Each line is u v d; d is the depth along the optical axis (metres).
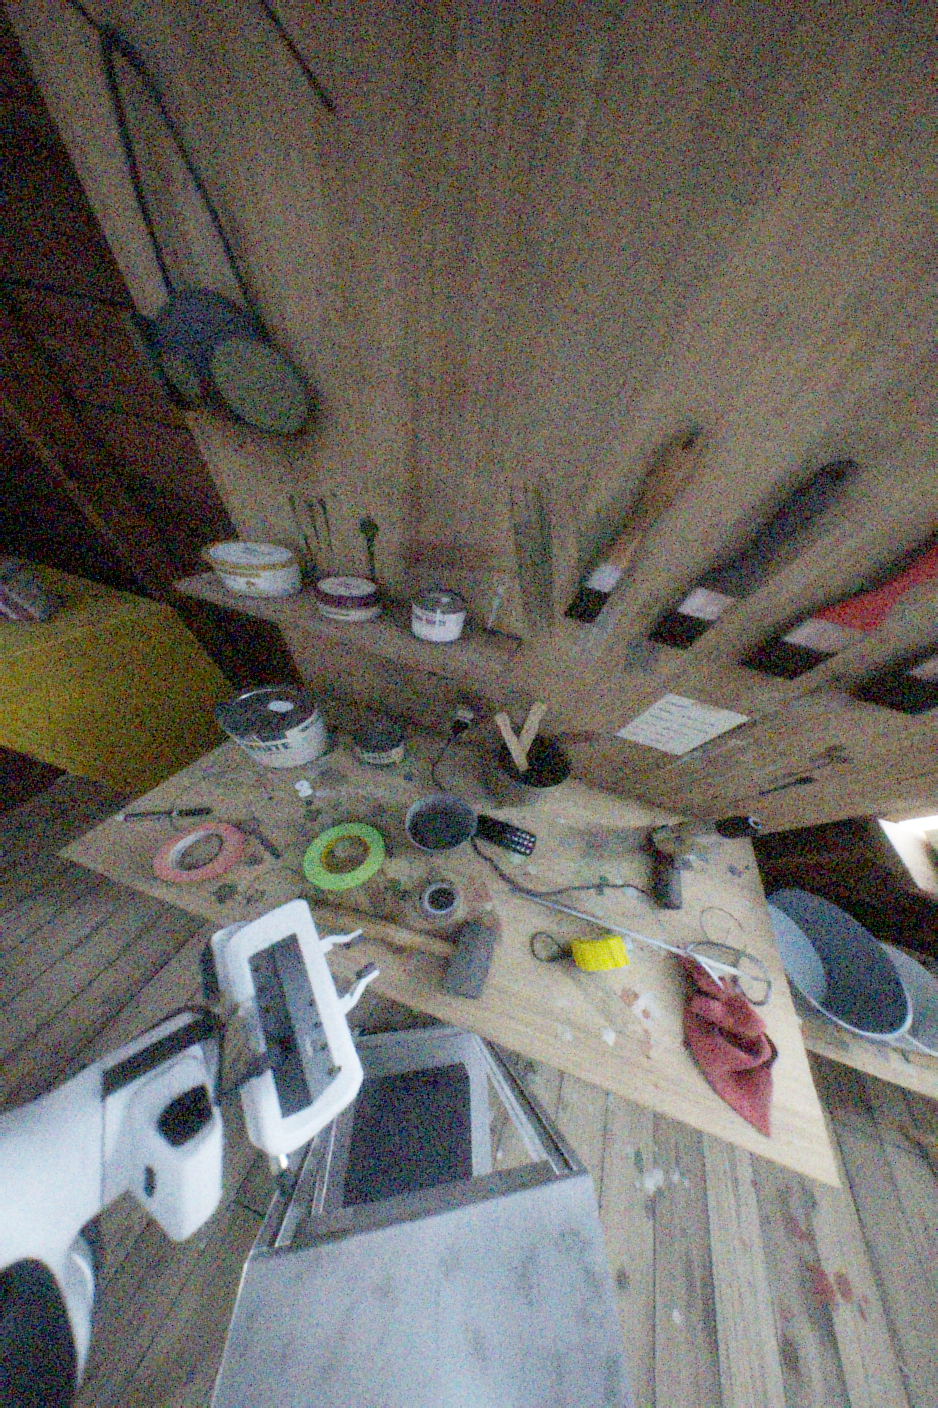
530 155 0.198
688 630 0.383
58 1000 0.901
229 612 0.880
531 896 0.587
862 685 0.396
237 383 0.299
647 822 0.759
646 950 0.561
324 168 0.225
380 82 0.195
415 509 0.397
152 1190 0.188
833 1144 0.948
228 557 0.427
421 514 0.400
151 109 0.228
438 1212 0.371
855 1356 0.717
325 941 0.343
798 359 0.226
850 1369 0.705
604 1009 0.492
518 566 0.414
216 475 0.448
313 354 0.309
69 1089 0.209
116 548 0.675
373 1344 0.313
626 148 0.188
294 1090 0.222
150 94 0.223
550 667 0.539
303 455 0.388
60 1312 0.159
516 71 0.181
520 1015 0.471
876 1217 0.863
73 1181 0.181
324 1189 0.689
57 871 1.113
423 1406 0.297
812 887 1.098
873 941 0.739
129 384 0.476
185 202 0.258
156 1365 0.598
